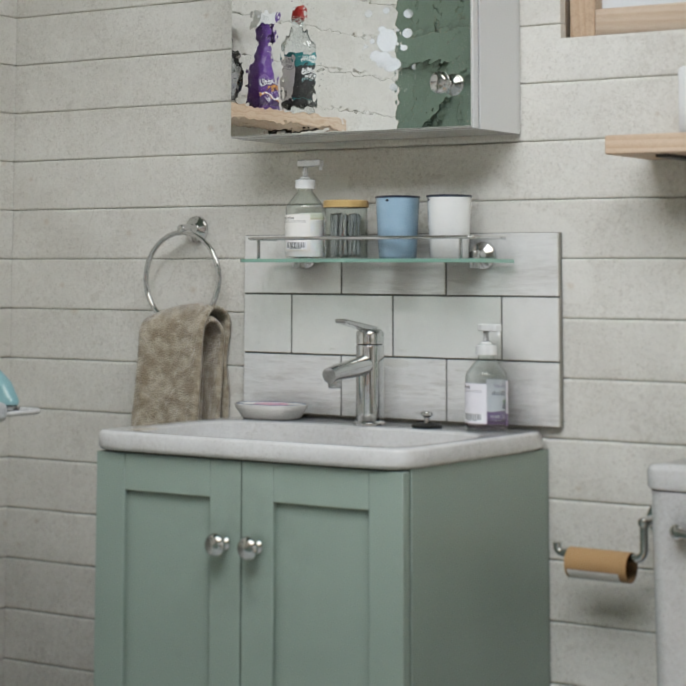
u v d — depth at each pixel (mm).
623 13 3018
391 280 3166
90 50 3603
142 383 3344
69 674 3499
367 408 3065
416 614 2648
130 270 3501
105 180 3554
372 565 2658
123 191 3527
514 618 2872
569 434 2975
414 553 2653
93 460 3511
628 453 2917
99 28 3595
